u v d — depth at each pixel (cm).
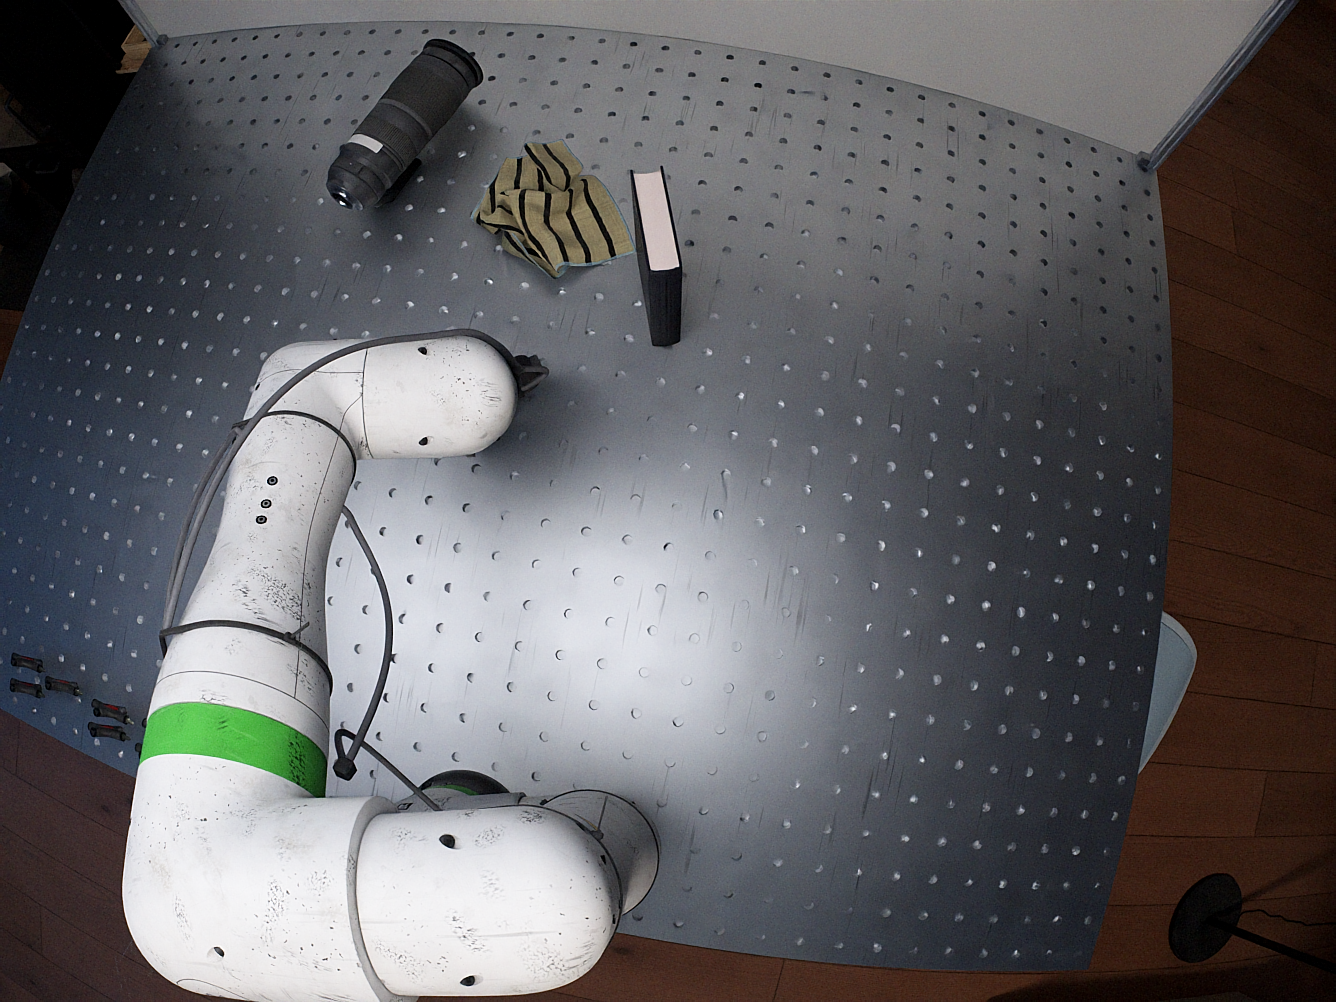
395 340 61.2
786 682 98.9
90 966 162.1
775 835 95.3
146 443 105.5
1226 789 170.6
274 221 111.9
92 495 104.7
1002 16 94.7
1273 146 209.1
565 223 110.0
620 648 99.9
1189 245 199.9
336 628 100.4
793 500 103.1
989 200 111.4
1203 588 181.0
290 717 43.9
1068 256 109.8
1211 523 184.2
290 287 109.6
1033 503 102.8
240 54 119.6
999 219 110.8
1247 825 168.3
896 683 98.7
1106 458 103.9
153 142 116.4
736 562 101.7
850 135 113.5
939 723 97.6
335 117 115.5
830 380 106.0
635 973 166.1
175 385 107.1
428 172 112.8
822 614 100.4
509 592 101.2
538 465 104.2
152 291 110.3
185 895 33.3
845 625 100.1
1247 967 159.4
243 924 32.9
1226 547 183.0
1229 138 208.8
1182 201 202.9
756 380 106.1
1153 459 103.8
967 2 94.3
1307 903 162.0
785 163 112.4
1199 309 195.9
